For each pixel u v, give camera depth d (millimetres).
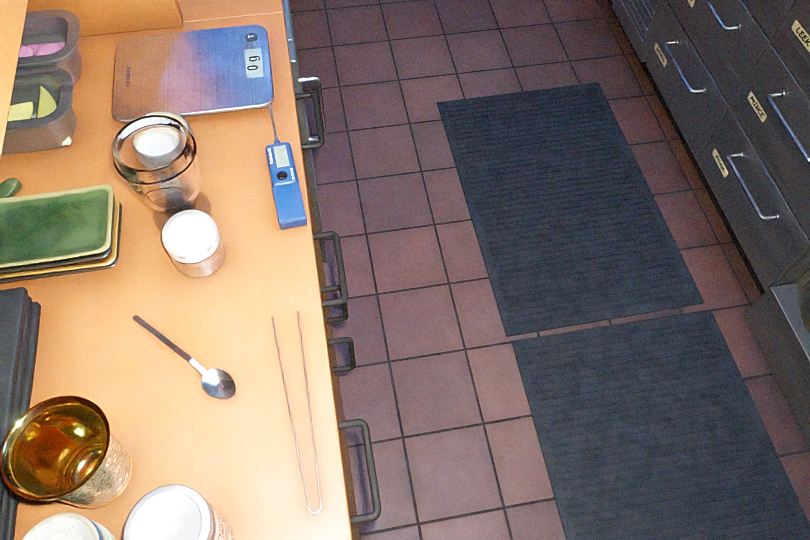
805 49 1429
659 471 1550
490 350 1706
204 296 769
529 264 1840
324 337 745
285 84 950
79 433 639
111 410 696
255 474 665
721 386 1663
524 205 1946
